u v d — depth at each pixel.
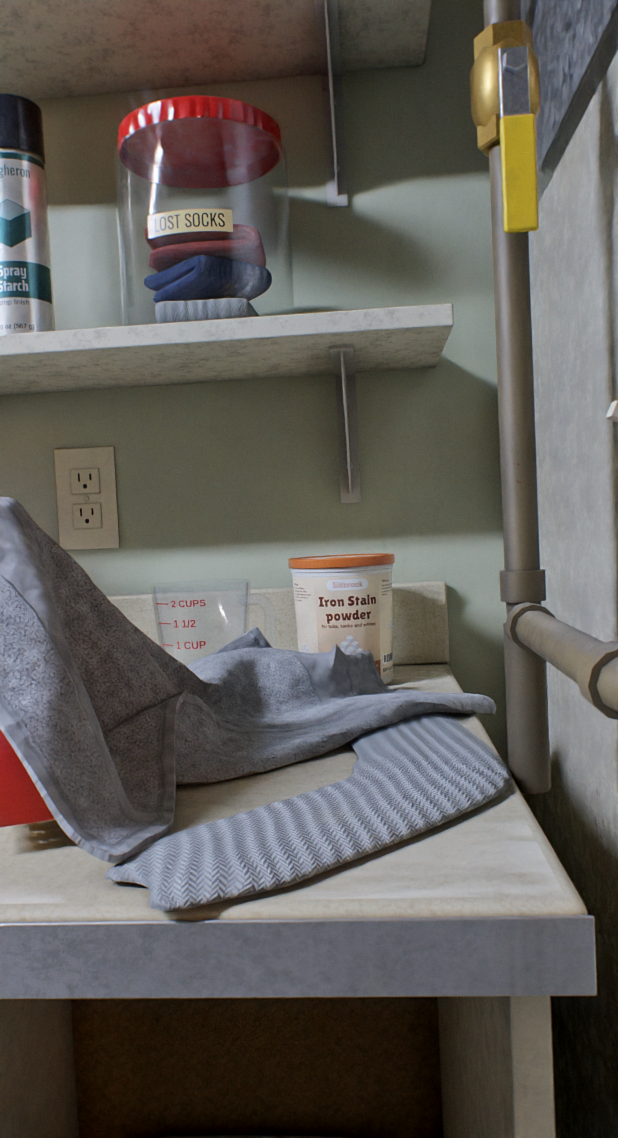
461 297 0.934
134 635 0.561
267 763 0.546
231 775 0.530
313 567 0.804
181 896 0.351
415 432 0.945
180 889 0.356
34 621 0.455
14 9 0.792
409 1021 0.967
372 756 0.542
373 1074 0.974
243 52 0.881
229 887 0.356
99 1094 1.000
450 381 0.939
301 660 0.729
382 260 0.938
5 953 0.356
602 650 0.317
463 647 0.953
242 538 0.966
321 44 0.868
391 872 0.378
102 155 0.956
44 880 0.388
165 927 0.350
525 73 0.471
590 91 0.564
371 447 0.949
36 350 0.770
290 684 0.717
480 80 0.491
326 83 0.928
